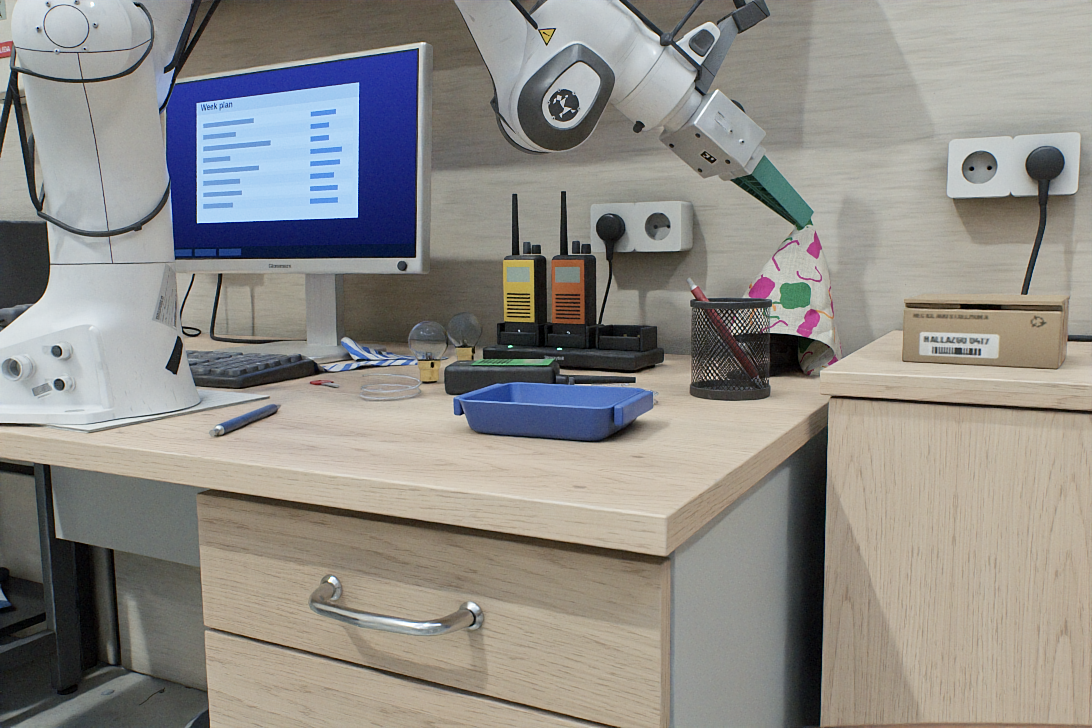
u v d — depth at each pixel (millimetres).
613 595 627
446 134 1521
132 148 861
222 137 1406
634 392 837
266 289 1741
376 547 717
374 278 1622
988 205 1166
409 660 715
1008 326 847
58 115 824
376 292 1623
